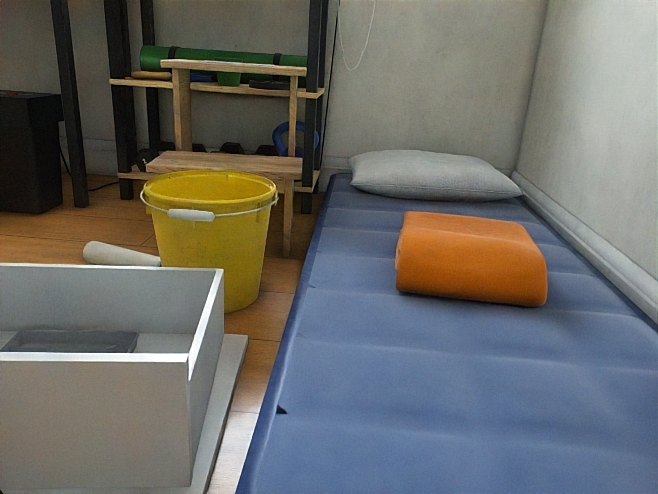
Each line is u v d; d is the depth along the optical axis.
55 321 0.968
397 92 2.038
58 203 1.771
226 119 2.119
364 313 0.952
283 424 0.665
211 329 0.825
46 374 0.590
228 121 2.122
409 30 1.959
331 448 0.629
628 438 0.682
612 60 1.356
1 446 0.620
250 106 2.095
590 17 1.513
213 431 0.759
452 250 1.039
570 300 1.065
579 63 1.563
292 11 1.964
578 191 1.494
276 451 0.618
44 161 1.663
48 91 2.130
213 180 1.255
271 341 1.036
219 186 1.260
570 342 0.910
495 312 0.984
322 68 1.960
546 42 1.865
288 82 1.832
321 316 0.932
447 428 0.681
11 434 0.615
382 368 0.784
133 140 2.108
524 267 0.996
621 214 1.245
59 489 0.647
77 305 0.960
